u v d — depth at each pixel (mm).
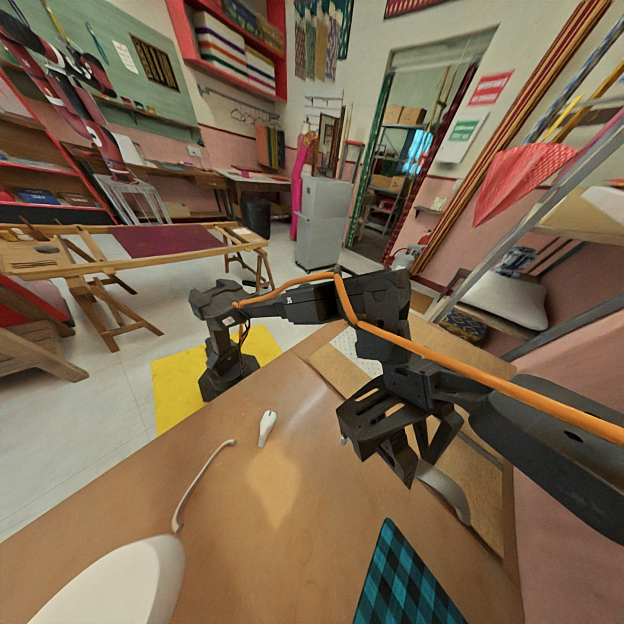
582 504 83
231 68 2608
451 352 776
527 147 1100
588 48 1596
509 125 1620
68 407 1125
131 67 2367
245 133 3271
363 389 189
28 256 1154
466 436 537
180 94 2646
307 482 425
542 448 85
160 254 1320
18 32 1611
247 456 443
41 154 2298
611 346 560
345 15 2351
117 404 1148
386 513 412
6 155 2166
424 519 417
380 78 2309
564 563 367
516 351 819
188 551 352
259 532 371
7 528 852
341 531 385
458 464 485
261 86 2879
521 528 434
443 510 432
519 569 405
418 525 409
